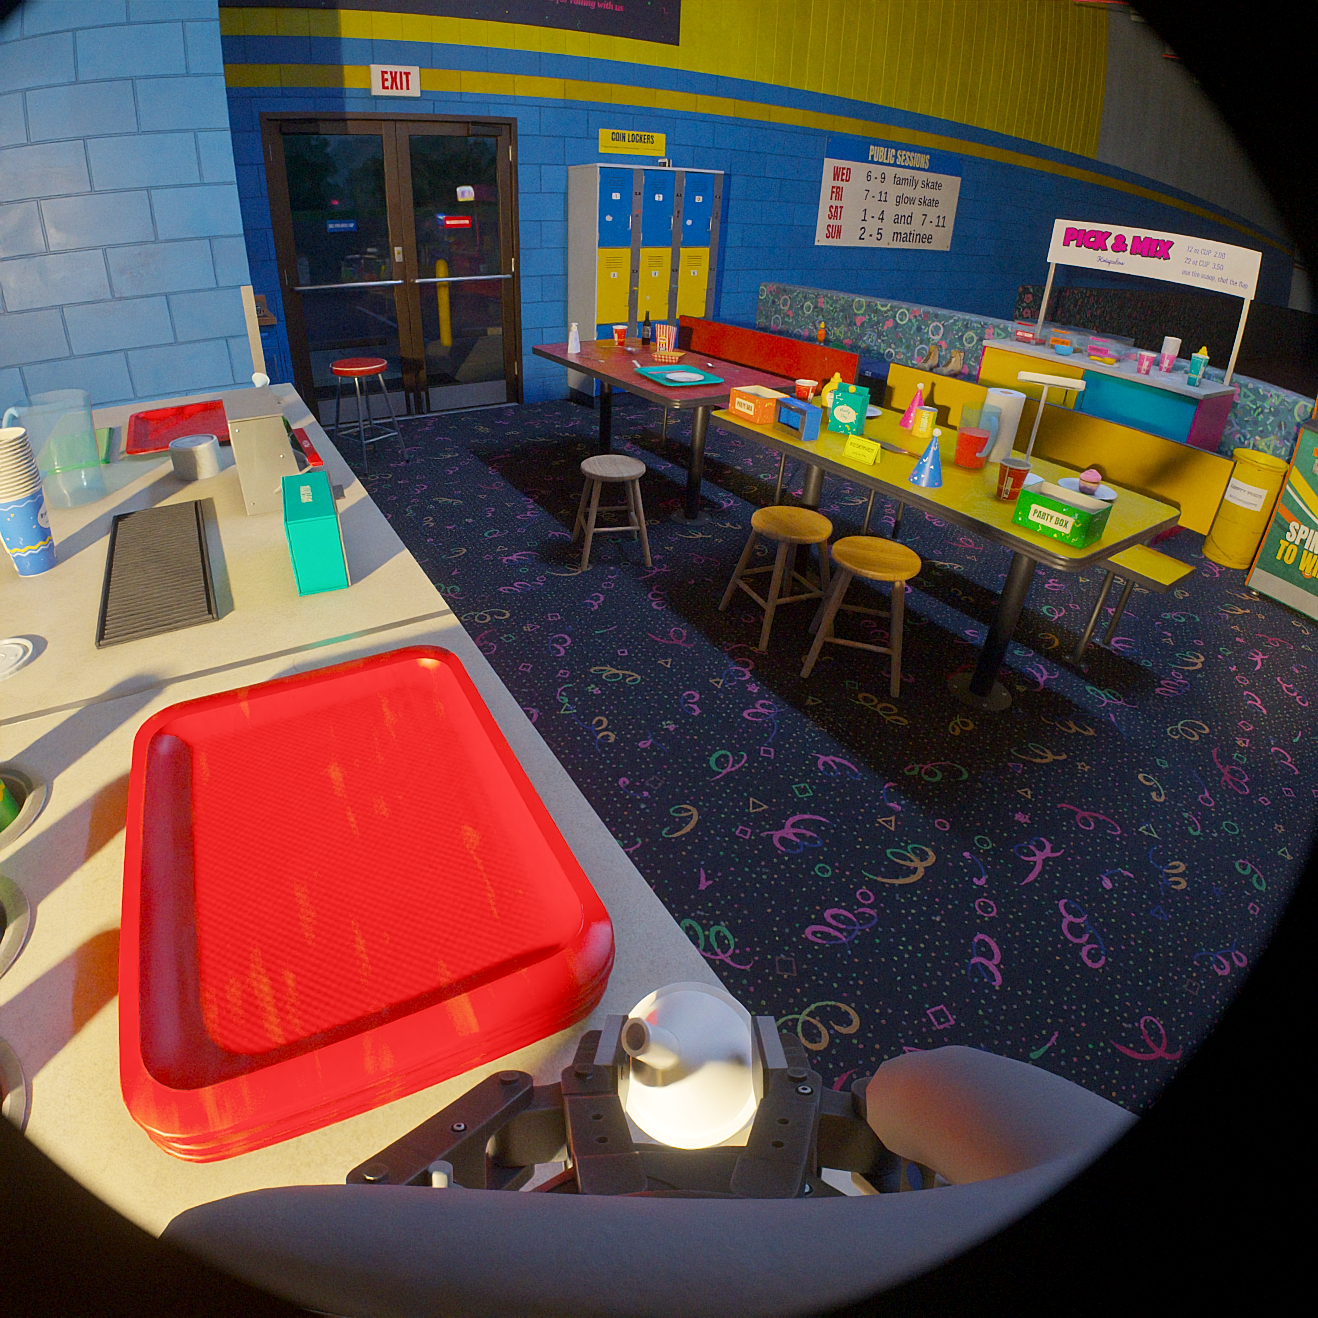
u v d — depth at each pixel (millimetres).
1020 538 1714
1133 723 2145
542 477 4188
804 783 1955
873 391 5383
